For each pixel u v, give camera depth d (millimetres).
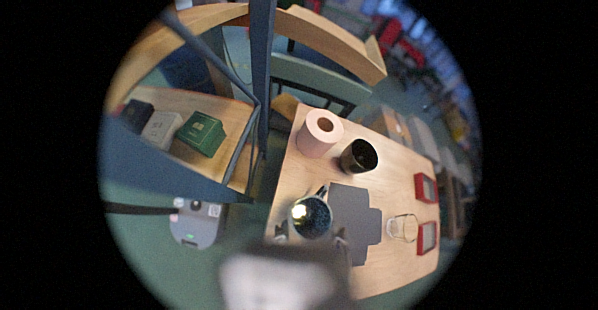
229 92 530
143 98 393
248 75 1343
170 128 332
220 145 391
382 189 367
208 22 108
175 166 102
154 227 592
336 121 300
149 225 583
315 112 297
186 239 527
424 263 277
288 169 332
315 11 2506
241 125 435
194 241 536
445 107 3598
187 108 420
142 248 490
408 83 2905
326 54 376
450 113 2439
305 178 332
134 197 612
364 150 333
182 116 402
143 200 633
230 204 801
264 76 325
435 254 297
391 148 455
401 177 408
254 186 883
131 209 262
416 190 392
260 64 290
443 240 985
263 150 816
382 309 588
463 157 2504
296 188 317
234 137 412
